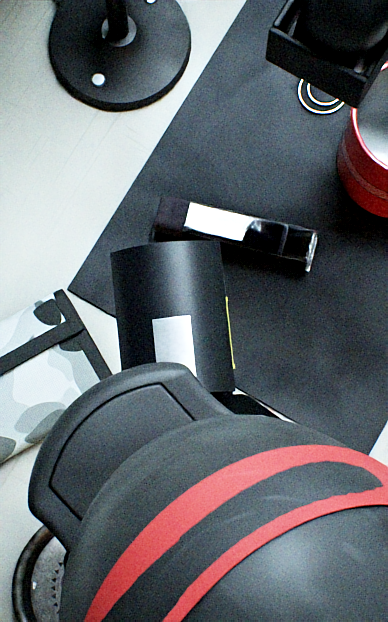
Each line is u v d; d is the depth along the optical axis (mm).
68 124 1023
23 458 975
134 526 320
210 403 427
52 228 1008
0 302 997
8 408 967
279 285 997
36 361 974
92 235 1007
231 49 1033
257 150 1017
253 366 986
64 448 423
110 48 1012
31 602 950
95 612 315
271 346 989
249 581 297
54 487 422
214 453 330
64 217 1009
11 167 1017
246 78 1028
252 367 986
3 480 972
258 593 297
